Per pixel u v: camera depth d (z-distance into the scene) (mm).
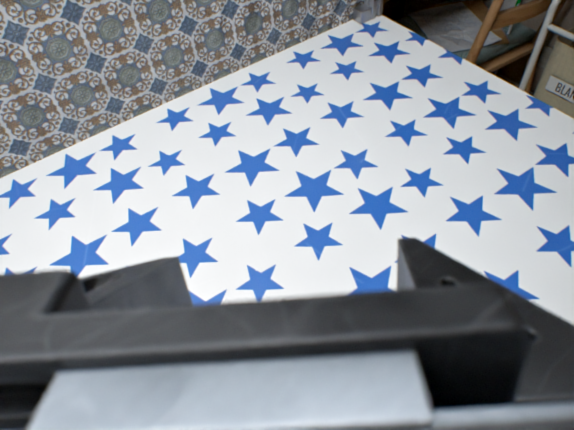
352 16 950
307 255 586
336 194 649
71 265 606
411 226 602
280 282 564
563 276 538
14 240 642
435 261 95
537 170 647
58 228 649
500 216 601
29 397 57
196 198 665
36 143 726
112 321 53
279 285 561
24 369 50
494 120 722
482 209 611
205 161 714
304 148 715
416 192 639
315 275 566
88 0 639
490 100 754
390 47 877
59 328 53
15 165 729
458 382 50
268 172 687
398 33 907
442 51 855
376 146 705
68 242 631
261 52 872
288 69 857
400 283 106
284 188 664
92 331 52
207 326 50
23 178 723
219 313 52
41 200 688
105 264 602
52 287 60
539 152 670
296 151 712
